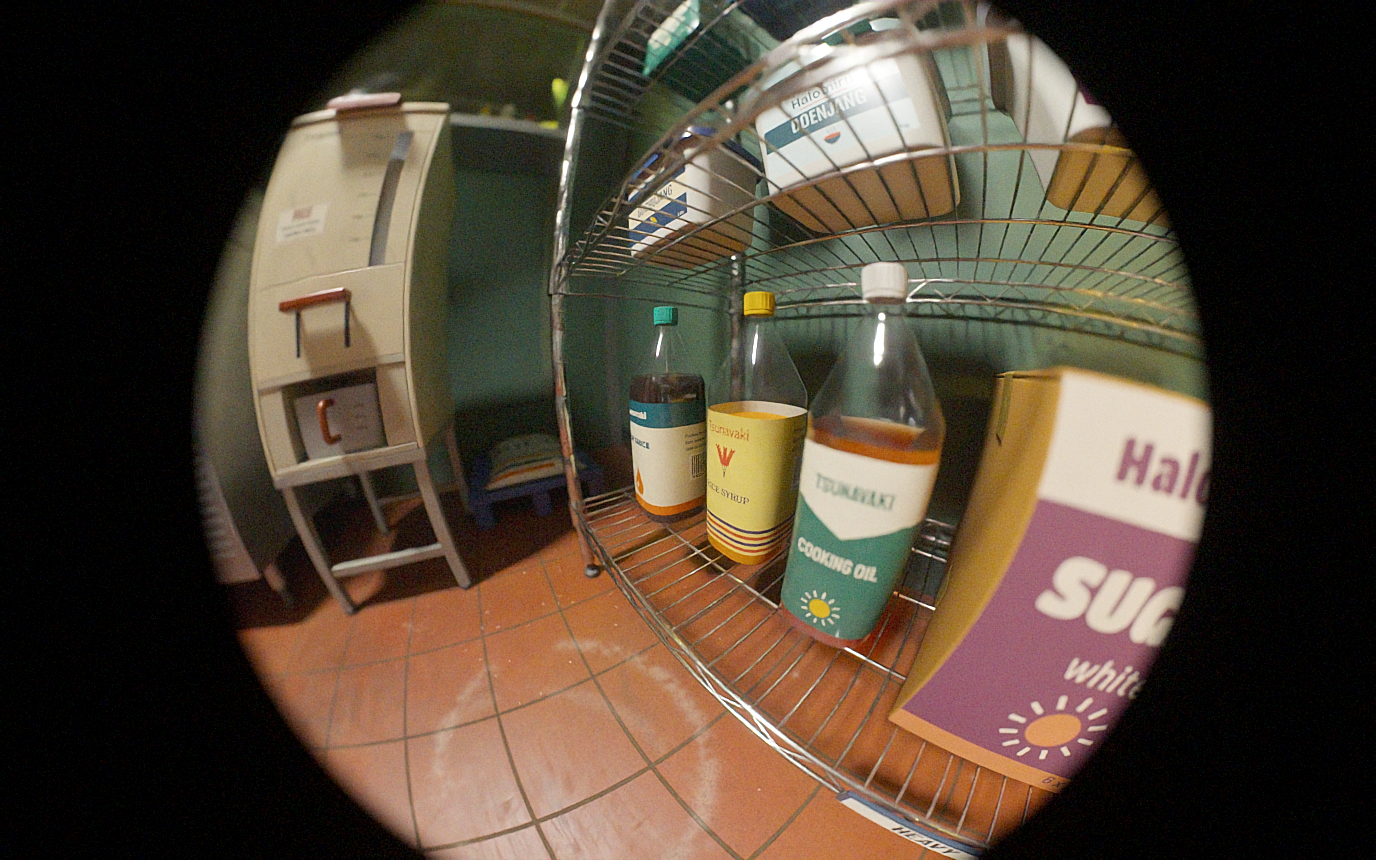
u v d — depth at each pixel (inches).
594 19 17.93
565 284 14.06
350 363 8.12
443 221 14.23
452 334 30.72
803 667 11.53
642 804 4.65
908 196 5.59
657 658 12.55
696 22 5.60
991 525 4.52
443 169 10.36
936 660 3.81
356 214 5.72
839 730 7.47
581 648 12.57
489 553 19.42
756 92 2.66
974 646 2.94
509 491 23.93
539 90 37.94
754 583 18.77
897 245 13.54
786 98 2.35
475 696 7.58
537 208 33.85
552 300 14.09
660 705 9.66
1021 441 3.70
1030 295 7.93
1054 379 2.43
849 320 17.61
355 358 8.31
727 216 8.60
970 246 9.95
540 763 5.49
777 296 21.88
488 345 34.97
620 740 7.55
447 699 6.65
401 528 19.15
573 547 22.22
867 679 9.87
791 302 20.99
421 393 12.68
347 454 8.69
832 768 3.34
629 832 3.34
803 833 3.07
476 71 23.44
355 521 17.17
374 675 5.27
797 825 3.47
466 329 32.06
